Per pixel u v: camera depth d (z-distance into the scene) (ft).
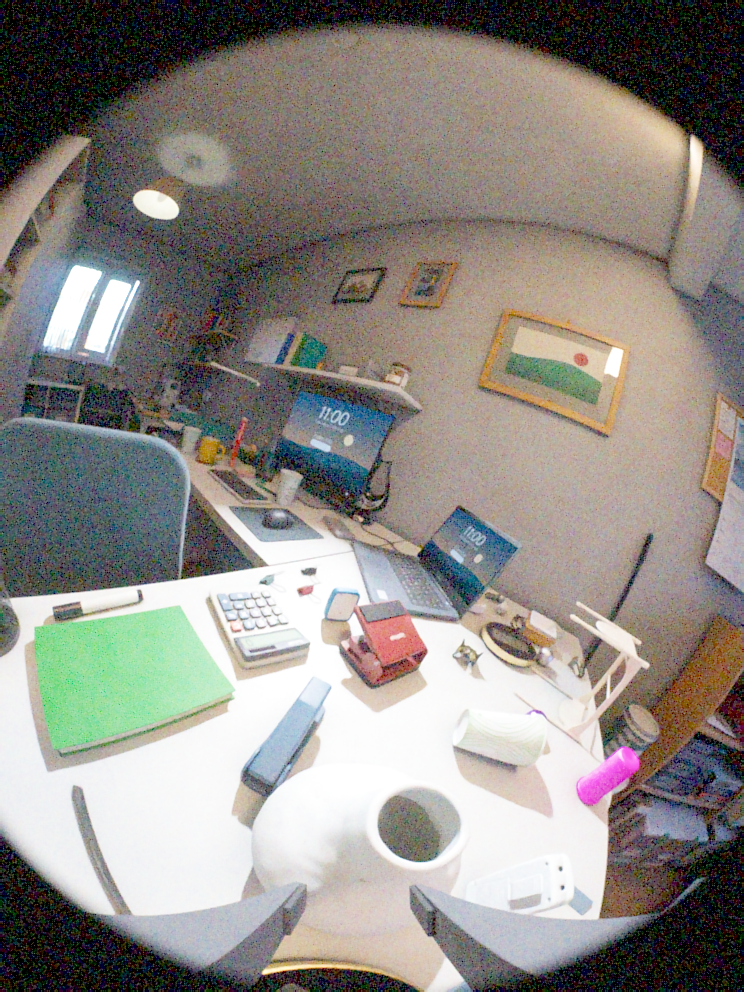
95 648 0.570
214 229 4.302
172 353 7.462
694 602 1.677
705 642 1.423
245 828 0.365
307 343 3.978
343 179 2.563
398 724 0.952
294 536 2.341
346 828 0.269
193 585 1.241
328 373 3.480
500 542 2.104
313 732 0.774
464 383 3.240
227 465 3.590
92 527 0.963
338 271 4.405
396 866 0.181
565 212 1.794
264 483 3.408
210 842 0.276
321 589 1.762
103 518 1.001
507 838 0.449
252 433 5.556
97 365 5.363
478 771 0.772
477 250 2.947
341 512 3.639
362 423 3.153
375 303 3.935
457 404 3.301
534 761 0.713
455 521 2.751
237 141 1.328
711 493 1.569
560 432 2.654
